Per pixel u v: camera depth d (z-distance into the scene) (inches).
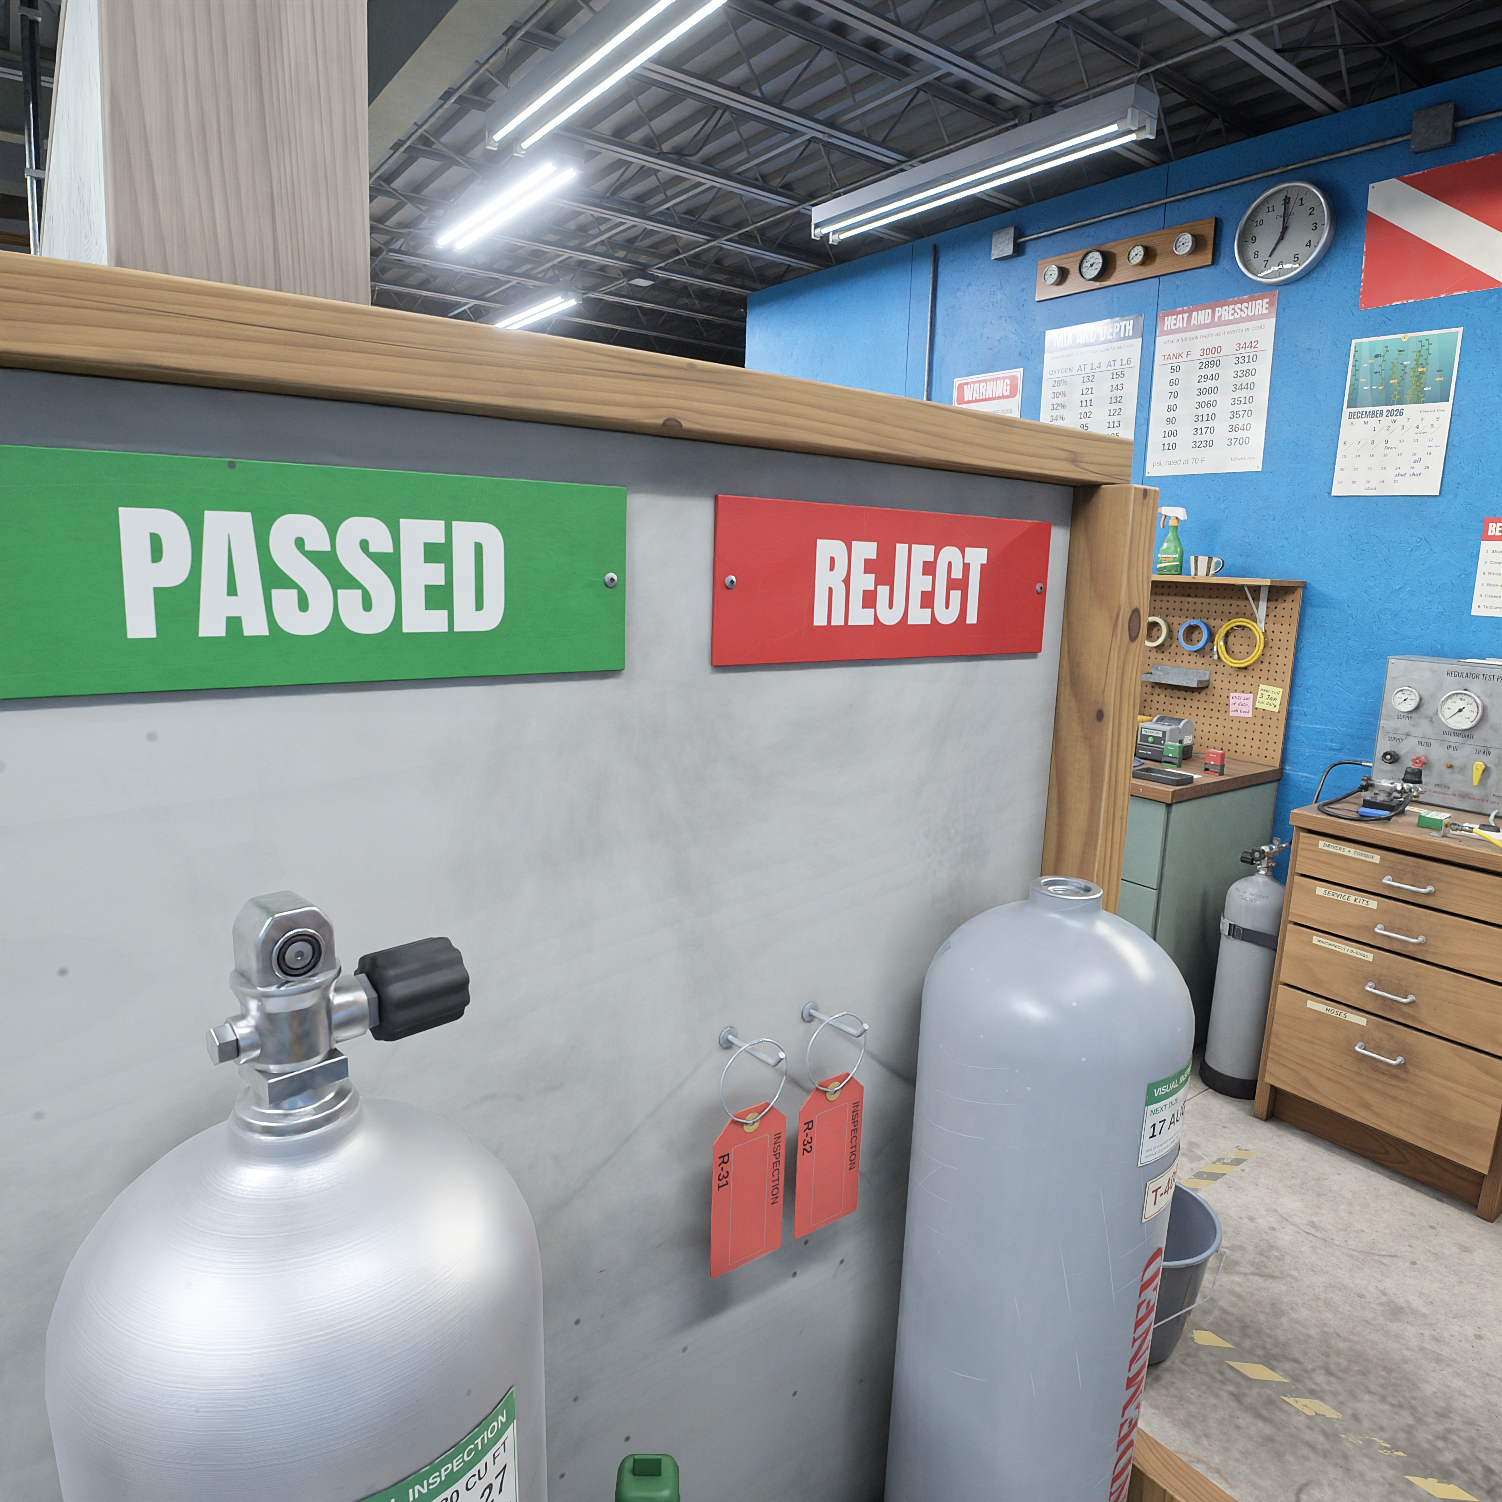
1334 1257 85.96
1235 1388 71.47
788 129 153.07
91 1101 17.04
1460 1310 79.35
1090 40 122.76
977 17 123.23
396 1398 12.73
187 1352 12.19
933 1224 26.70
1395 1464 64.82
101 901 16.66
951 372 164.25
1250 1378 72.41
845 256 223.06
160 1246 13.13
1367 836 96.29
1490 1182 90.51
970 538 27.83
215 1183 13.84
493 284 247.65
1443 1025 92.30
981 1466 26.32
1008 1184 24.77
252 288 15.66
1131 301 137.12
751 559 23.46
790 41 128.27
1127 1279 25.17
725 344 263.32
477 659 19.85
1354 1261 85.43
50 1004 16.43
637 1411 25.98
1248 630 127.07
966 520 27.62
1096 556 30.10
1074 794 31.47
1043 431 27.65
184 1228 13.27
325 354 16.45
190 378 15.66
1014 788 31.13
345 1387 12.43
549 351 18.78
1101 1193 24.34
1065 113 98.72
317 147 17.56
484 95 146.66
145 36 15.73
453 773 20.10
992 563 28.56
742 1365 28.11
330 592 17.94
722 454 22.68
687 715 23.29
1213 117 147.38
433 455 18.81
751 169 172.62
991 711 29.84
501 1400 14.21
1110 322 139.92
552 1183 23.17
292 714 18.06
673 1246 25.77
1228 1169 99.08
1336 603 119.05
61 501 15.28
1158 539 137.22
